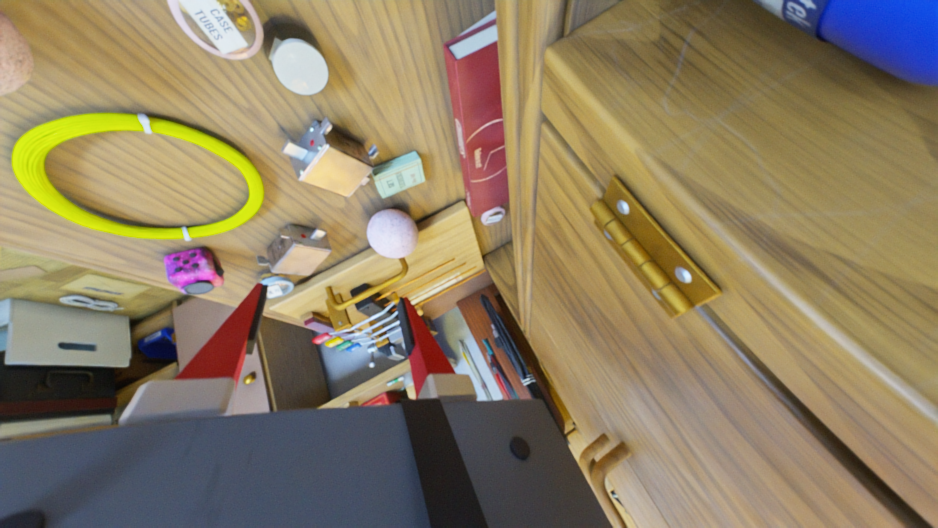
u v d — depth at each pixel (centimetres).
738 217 7.2
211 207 31.6
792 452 8.8
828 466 8.1
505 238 64.3
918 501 6.9
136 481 7.0
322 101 27.7
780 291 6.7
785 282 6.7
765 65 8.3
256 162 29.6
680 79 8.6
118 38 20.9
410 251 41.7
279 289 42.1
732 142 7.8
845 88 7.7
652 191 8.4
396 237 38.5
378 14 24.6
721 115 8.1
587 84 9.1
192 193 29.8
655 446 19.2
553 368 45.7
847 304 6.4
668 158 8.0
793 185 7.3
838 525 9.0
